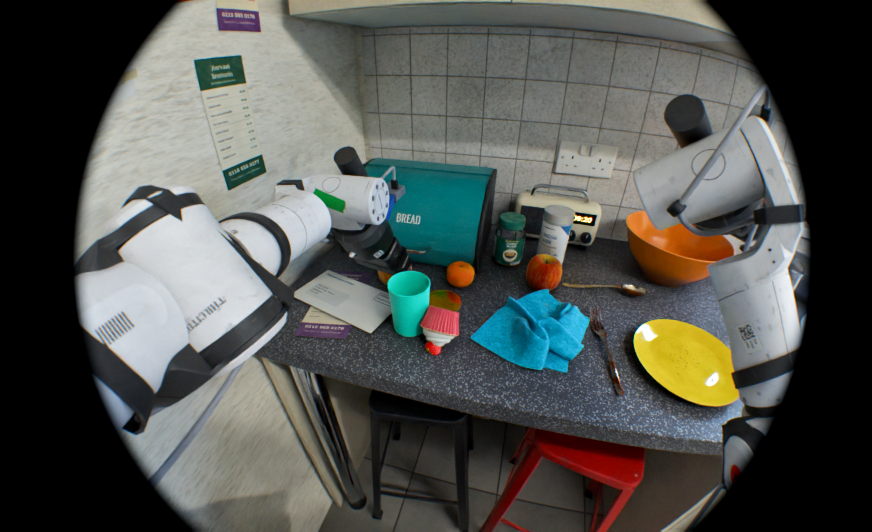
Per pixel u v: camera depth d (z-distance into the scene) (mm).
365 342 563
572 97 752
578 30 674
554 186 810
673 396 465
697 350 535
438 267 770
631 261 806
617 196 844
